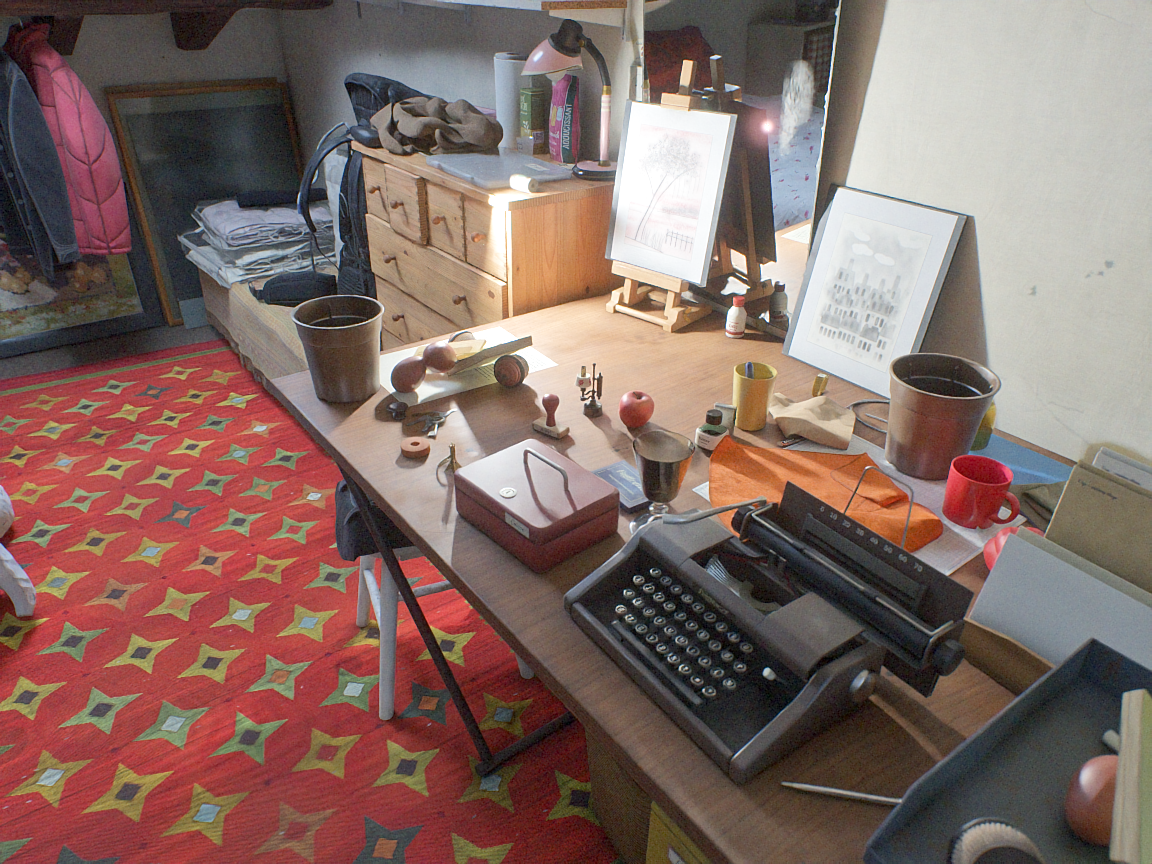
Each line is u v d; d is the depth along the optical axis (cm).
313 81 350.6
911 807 66.1
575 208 192.9
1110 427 132.9
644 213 184.5
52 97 277.7
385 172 221.1
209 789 165.5
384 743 175.5
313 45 339.9
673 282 180.1
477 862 152.7
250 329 299.9
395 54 286.6
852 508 124.3
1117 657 77.8
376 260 245.5
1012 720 73.7
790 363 169.8
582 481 117.3
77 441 282.4
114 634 202.7
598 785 153.1
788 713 83.6
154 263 359.1
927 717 90.5
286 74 372.8
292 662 195.3
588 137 216.2
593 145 215.5
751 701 90.5
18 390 314.7
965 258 144.0
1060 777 71.4
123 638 201.5
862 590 90.2
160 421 295.2
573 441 141.2
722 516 122.3
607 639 96.3
